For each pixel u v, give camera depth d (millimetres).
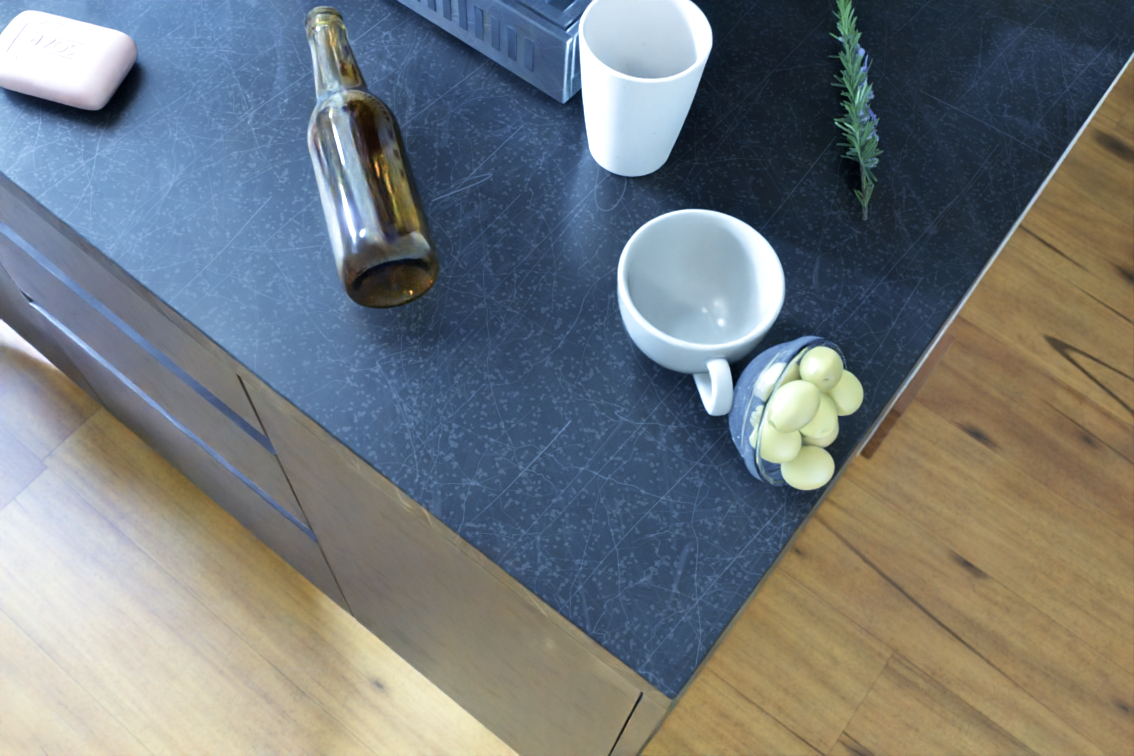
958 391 1666
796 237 715
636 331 618
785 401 570
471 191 719
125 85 746
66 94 715
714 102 764
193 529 1505
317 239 696
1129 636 1500
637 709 731
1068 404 1665
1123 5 833
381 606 1133
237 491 1207
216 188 710
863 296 697
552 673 823
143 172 713
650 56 710
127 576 1470
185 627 1443
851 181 739
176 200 704
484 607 807
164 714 1390
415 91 756
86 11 776
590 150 739
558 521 617
